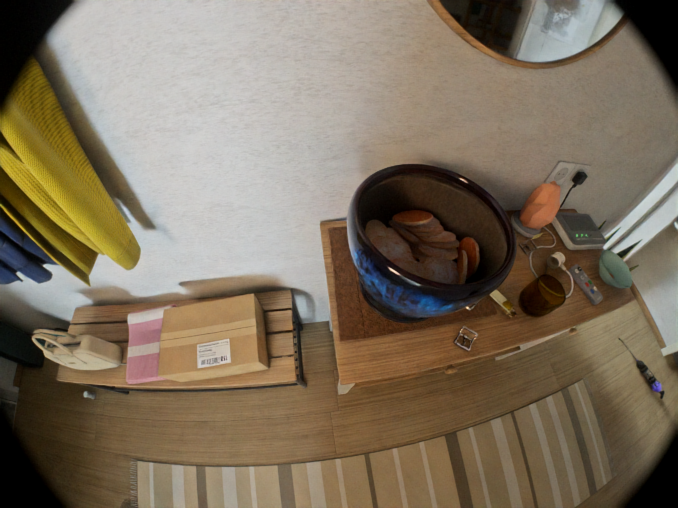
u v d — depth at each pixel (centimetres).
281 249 71.3
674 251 105.8
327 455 93.3
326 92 36.9
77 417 86.2
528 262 57.7
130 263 46.1
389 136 45.7
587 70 32.9
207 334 65.8
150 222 53.3
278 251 71.9
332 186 54.5
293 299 101.2
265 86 34.4
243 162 45.6
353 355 44.1
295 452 93.3
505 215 34.2
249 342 65.5
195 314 69.1
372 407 105.7
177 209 51.9
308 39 29.5
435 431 99.4
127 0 18.2
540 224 58.5
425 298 28.3
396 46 31.6
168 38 24.7
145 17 21.1
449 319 48.1
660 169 58.8
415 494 83.4
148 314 75.9
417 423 101.6
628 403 96.6
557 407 101.4
